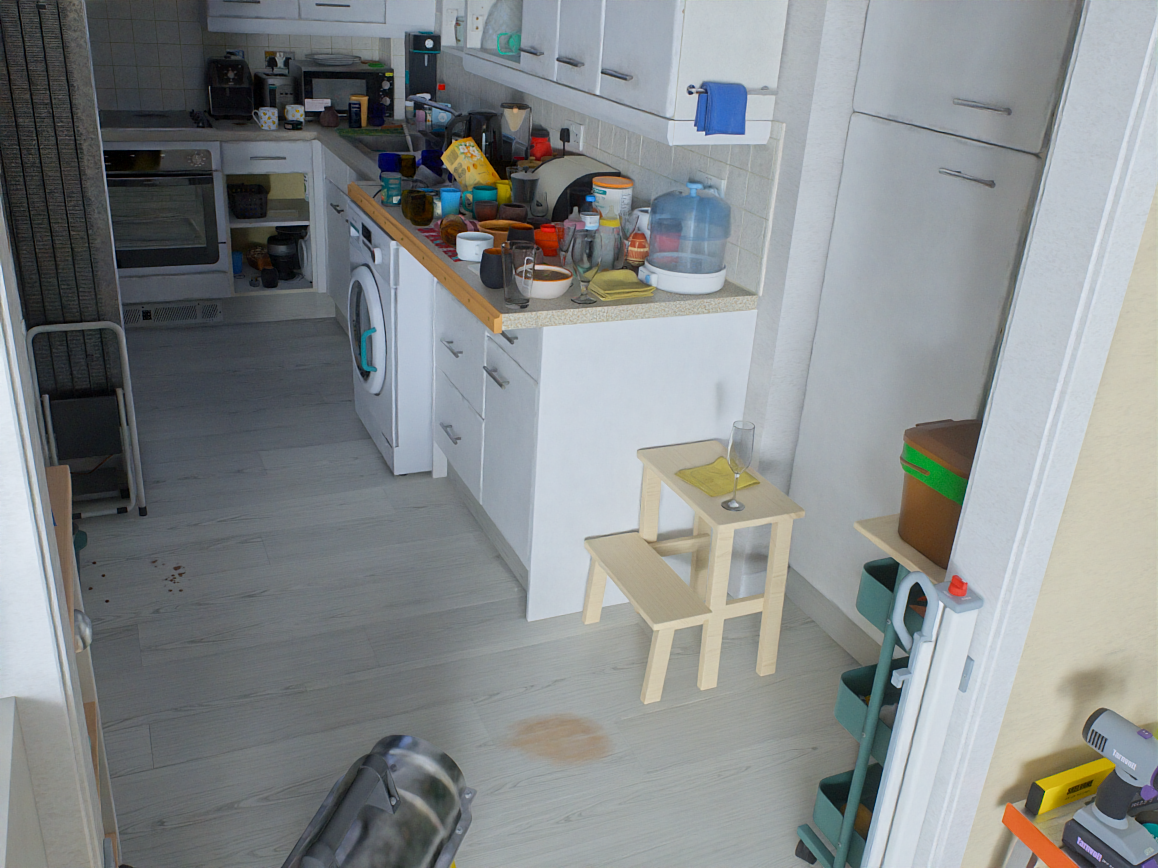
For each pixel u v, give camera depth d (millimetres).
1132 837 1548
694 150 3011
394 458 3627
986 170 2183
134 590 2960
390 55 5103
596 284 2720
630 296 2708
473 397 3162
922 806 1697
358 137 4684
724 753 2498
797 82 2556
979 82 2173
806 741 2556
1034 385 1421
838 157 2607
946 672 1576
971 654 1589
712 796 2366
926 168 2339
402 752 1898
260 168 4746
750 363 2888
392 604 2976
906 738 1634
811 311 2769
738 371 2879
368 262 3630
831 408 2752
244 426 3992
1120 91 1252
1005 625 1530
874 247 2527
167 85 4973
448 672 2713
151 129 4530
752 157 2751
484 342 3012
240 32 4730
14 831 851
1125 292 1344
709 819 2302
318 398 4280
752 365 2880
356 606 2956
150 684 2596
